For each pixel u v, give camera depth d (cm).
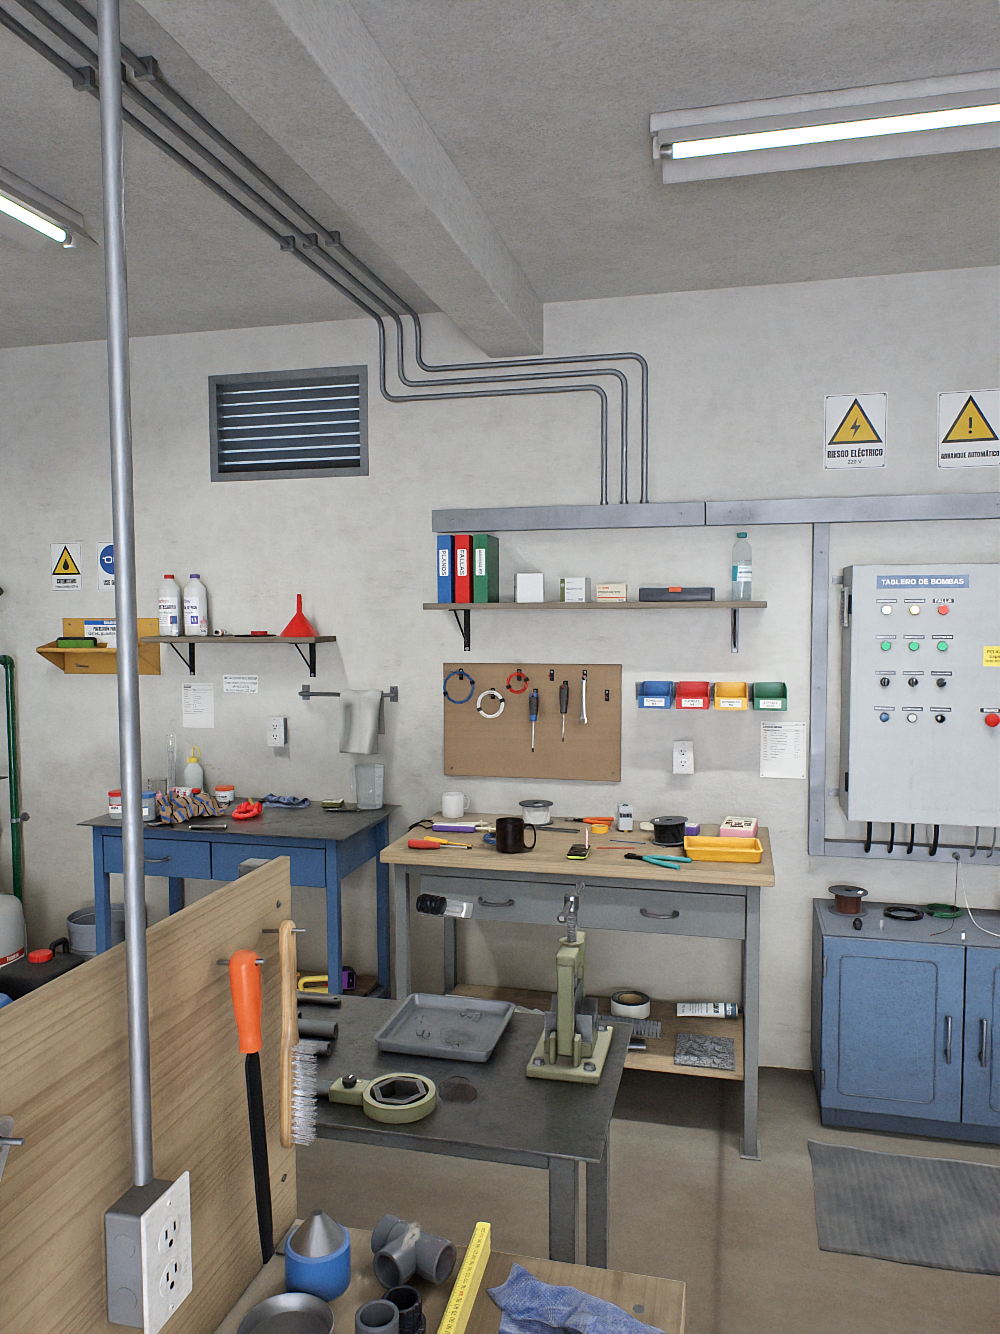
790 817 331.6
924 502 307.5
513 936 358.6
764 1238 247.3
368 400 359.1
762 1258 239.7
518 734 351.4
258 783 380.2
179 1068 95.0
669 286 323.8
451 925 356.9
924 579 291.1
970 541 312.4
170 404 379.0
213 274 309.8
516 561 349.3
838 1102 294.6
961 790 292.4
